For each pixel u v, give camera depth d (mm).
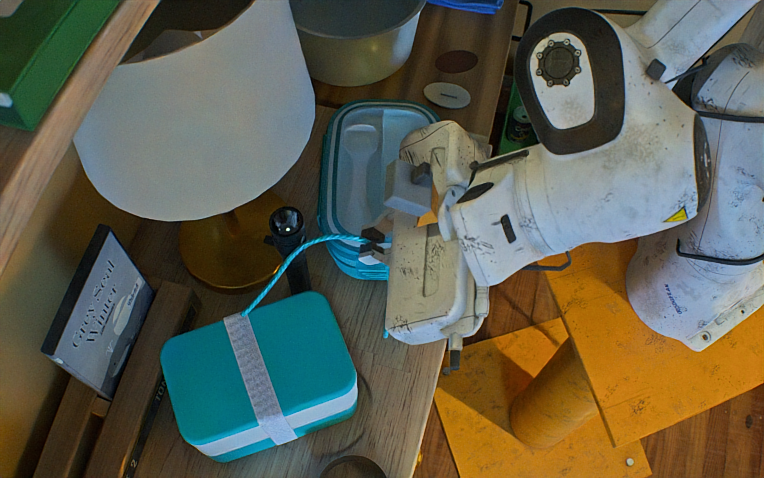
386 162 762
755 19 1386
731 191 595
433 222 543
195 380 608
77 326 567
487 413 1548
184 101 432
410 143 609
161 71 405
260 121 491
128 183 499
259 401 599
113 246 603
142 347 692
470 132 976
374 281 787
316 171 857
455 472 1496
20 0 297
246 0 583
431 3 1106
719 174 592
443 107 997
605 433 1522
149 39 620
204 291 779
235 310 768
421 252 552
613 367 794
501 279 467
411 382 731
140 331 701
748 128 531
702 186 416
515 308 1686
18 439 630
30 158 292
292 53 501
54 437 642
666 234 768
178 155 471
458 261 524
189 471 681
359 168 740
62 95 306
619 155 431
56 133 309
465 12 1096
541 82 447
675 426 1537
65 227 650
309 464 688
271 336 629
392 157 765
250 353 621
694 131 409
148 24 601
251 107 474
